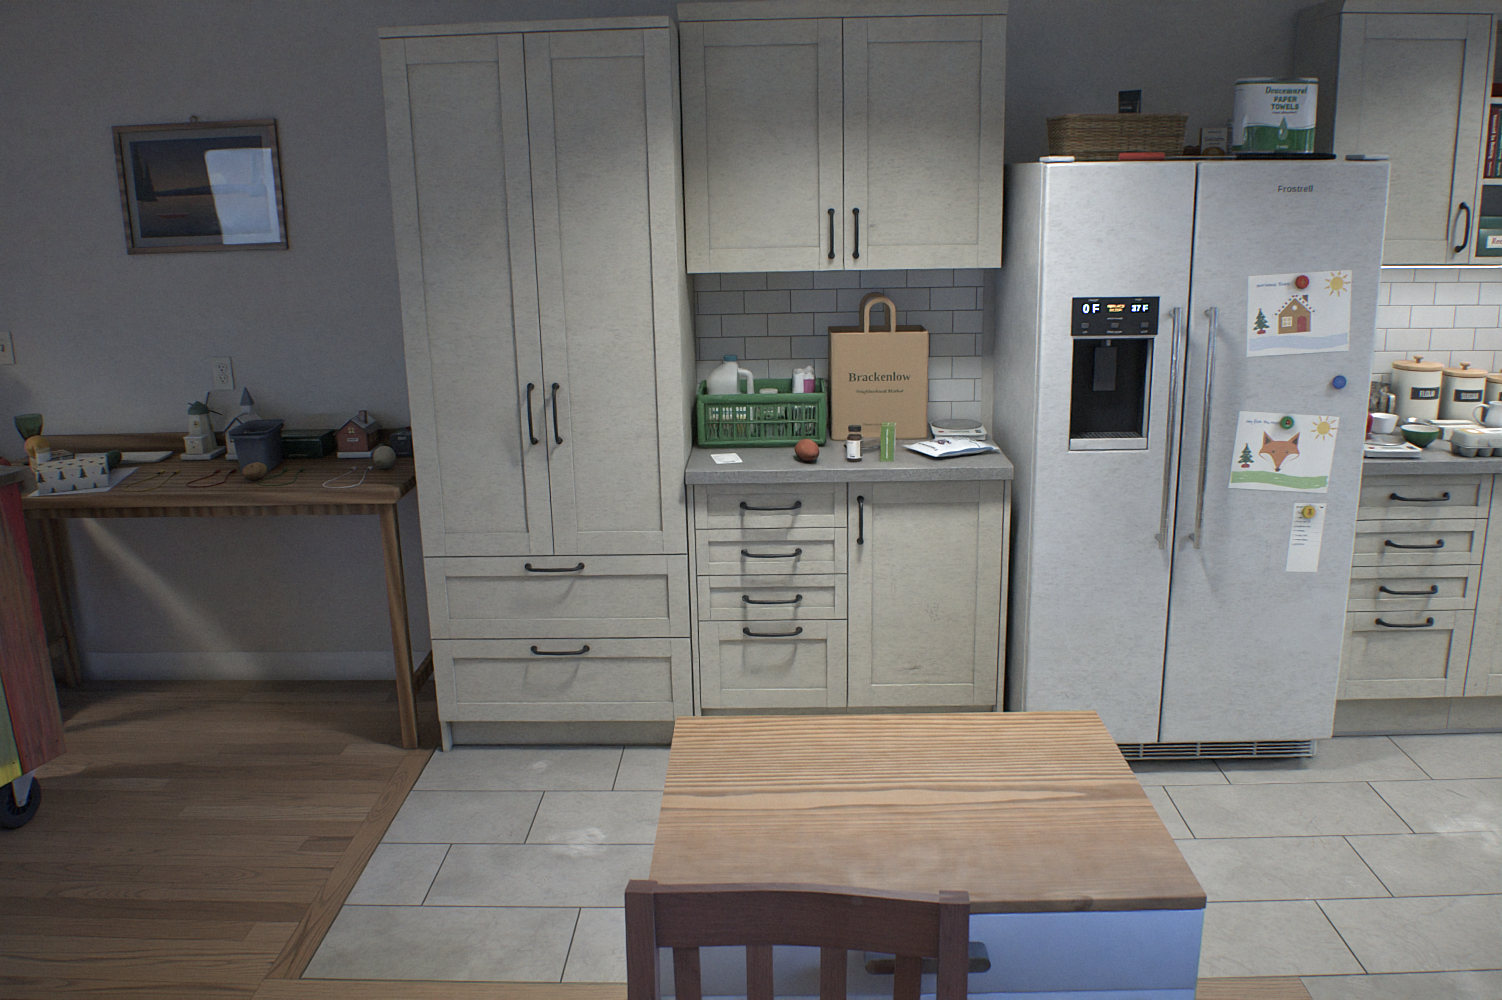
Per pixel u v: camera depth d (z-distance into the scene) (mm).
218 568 4385
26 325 4178
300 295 4123
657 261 3458
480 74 3350
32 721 3391
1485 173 3601
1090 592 3477
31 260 4119
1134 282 3252
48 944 2896
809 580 3694
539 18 3872
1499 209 3883
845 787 1979
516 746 3921
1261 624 3485
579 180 3415
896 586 3698
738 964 1689
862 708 3865
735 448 3862
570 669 3792
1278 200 3184
